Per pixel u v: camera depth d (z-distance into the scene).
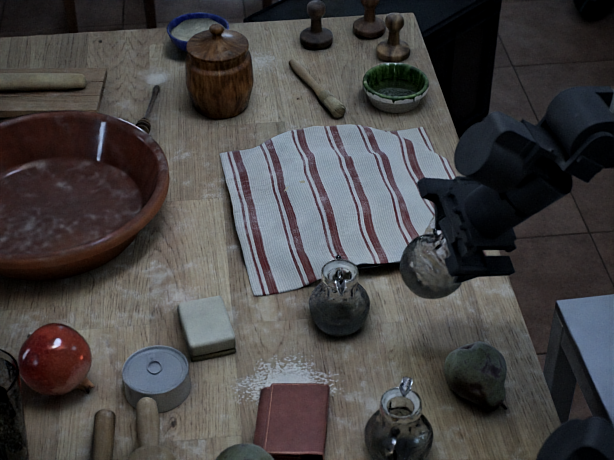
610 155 1.149
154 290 1.570
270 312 1.535
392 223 1.627
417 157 1.760
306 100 1.926
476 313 1.530
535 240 2.936
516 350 1.477
